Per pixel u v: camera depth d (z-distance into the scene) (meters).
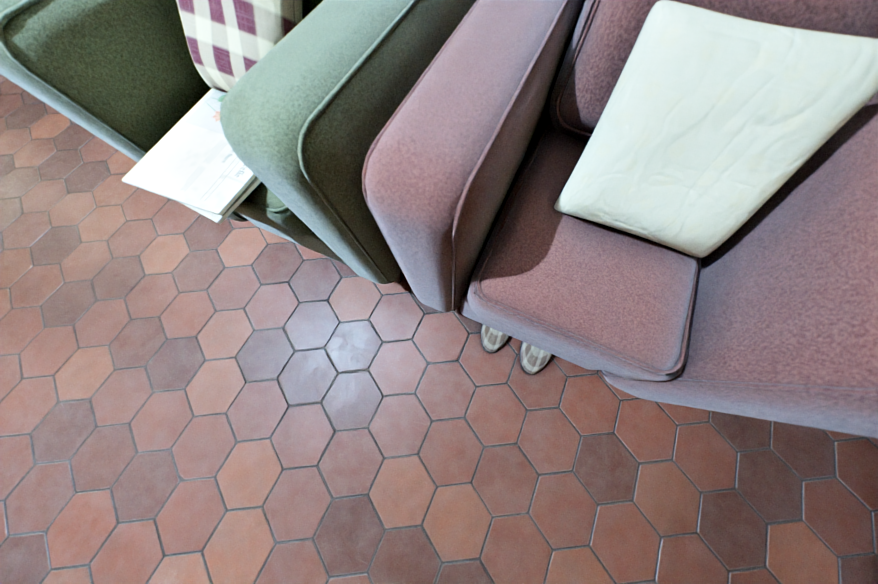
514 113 0.268
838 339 0.222
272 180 0.294
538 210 0.391
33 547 0.607
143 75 0.430
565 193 0.365
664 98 0.261
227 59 0.393
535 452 0.660
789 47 0.222
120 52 0.400
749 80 0.234
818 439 0.664
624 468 0.647
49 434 0.686
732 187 0.277
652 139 0.282
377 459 0.658
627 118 0.285
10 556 0.602
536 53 0.282
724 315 0.330
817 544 0.594
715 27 0.234
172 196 0.398
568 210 0.374
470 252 0.347
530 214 0.391
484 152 0.236
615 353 0.344
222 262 0.853
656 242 0.377
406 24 0.319
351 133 0.294
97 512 0.628
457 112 0.235
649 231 0.339
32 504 0.635
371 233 0.431
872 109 0.273
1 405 0.711
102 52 0.386
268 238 0.879
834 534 0.599
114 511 0.629
